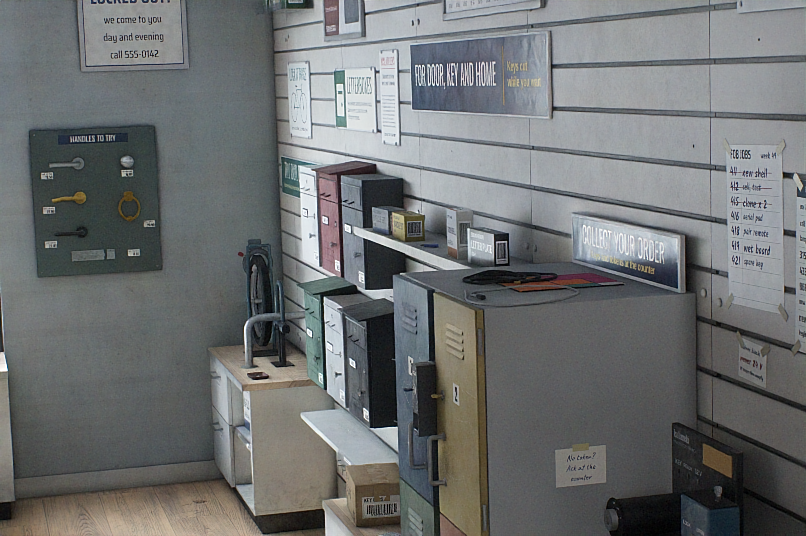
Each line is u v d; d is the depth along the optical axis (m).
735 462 2.754
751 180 2.883
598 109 3.582
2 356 6.942
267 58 7.139
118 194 7.007
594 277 3.387
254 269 6.981
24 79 6.866
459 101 4.511
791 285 2.768
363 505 4.816
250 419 6.303
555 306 3.055
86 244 6.994
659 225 3.280
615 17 3.457
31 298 6.978
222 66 7.089
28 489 7.057
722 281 3.021
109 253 7.009
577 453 3.101
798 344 2.755
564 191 3.790
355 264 5.292
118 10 6.933
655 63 3.274
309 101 6.453
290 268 7.087
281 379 6.355
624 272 3.394
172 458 7.226
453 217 4.158
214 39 7.066
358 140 5.723
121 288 7.079
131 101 6.999
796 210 2.735
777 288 2.815
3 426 6.622
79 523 6.628
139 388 7.150
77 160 6.935
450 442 3.226
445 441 3.260
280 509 6.377
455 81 4.535
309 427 6.370
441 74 4.662
